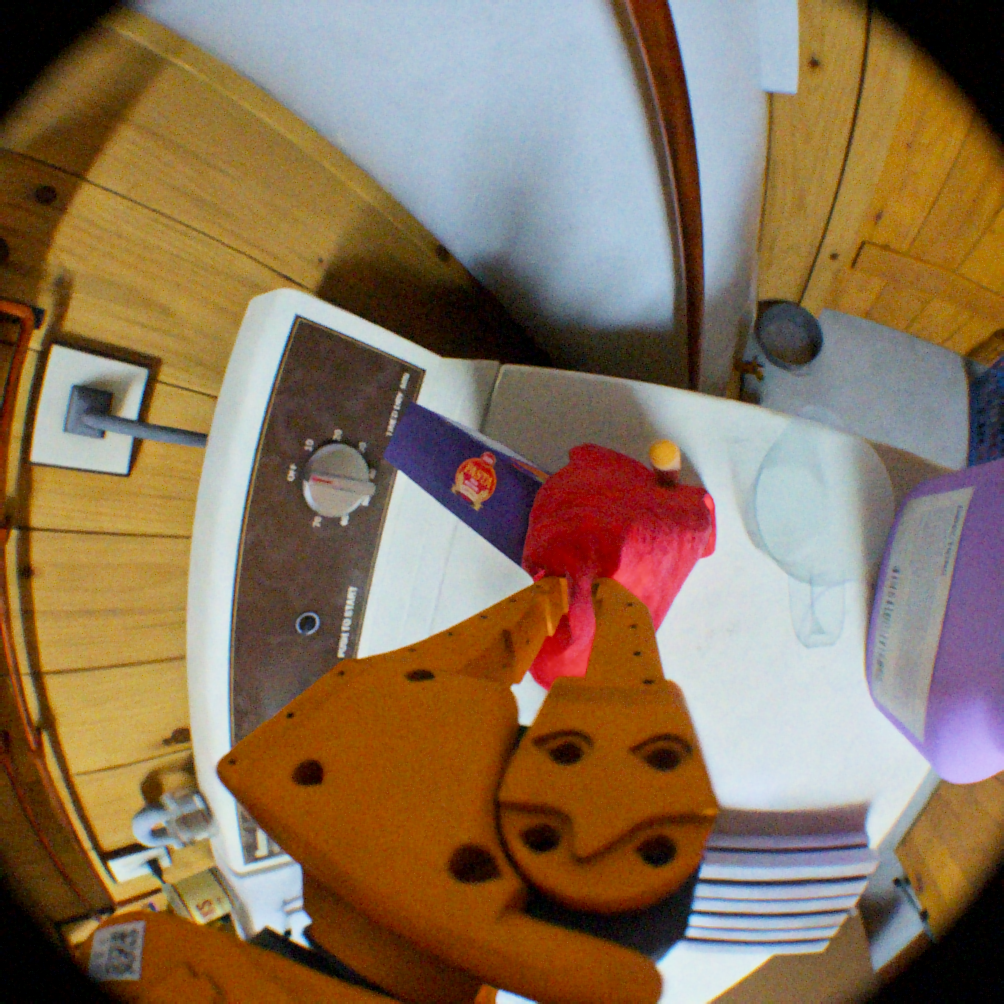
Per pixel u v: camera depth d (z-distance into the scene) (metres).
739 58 0.120
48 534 0.232
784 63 0.117
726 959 0.158
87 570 0.279
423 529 0.360
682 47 0.113
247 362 0.255
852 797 0.156
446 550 0.346
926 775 0.514
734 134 0.187
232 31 0.085
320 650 0.337
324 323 0.273
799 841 0.162
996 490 0.076
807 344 0.881
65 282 0.186
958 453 0.607
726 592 0.233
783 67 0.122
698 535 0.141
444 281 0.676
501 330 0.892
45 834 0.147
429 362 0.356
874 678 0.156
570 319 0.465
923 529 0.132
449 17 0.100
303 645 0.323
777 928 0.127
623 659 0.064
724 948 0.141
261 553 0.279
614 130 0.181
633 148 0.197
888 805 0.135
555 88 0.150
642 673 0.058
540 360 1.112
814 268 0.676
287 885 0.337
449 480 0.192
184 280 0.304
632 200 0.248
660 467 0.171
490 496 0.180
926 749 0.087
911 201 0.328
